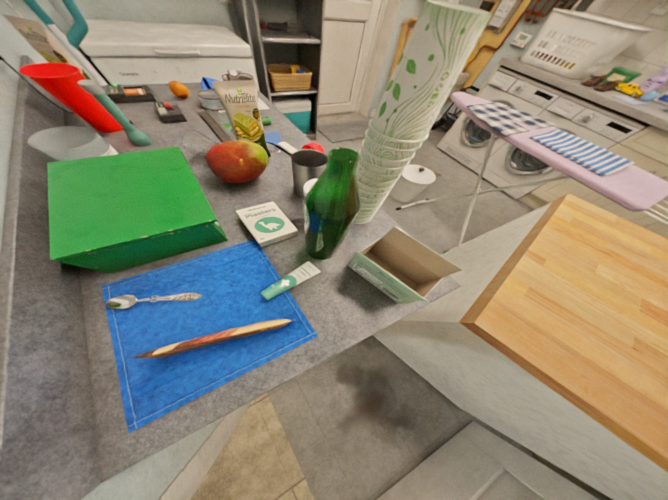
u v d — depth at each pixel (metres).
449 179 2.031
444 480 0.748
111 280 0.311
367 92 2.330
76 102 0.426
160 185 0.324
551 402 0.344
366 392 0.973
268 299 0.301
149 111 0.575
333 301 0.334
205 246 0.359
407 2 1.630
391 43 1.865
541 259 0.415
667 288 0.412
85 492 0.189
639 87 1.359
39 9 0.563
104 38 0.954
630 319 0.360
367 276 0.346
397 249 0.324
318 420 0.895
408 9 1.676
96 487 0.209
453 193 1.913
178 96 0.617
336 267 0.369
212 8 1.248
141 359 0.259
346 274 0.364
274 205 0.403
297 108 1.761
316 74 1.575
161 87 0.659
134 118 0.548
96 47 0.932
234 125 0.409
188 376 0.255
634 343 0.336
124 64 1.018
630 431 0.266
